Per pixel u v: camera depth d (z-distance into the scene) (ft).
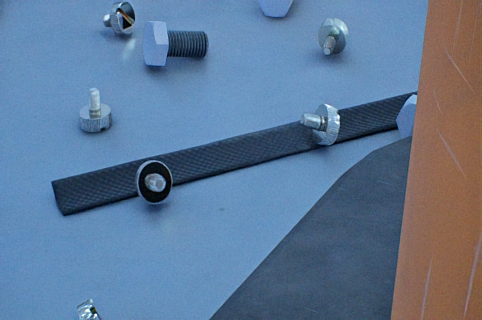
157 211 1.793
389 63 2.158
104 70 2.185
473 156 0.383
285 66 2.167
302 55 2.200
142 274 1.664
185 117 2.027
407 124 1.902
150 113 2.044
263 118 2.012
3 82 2.164
